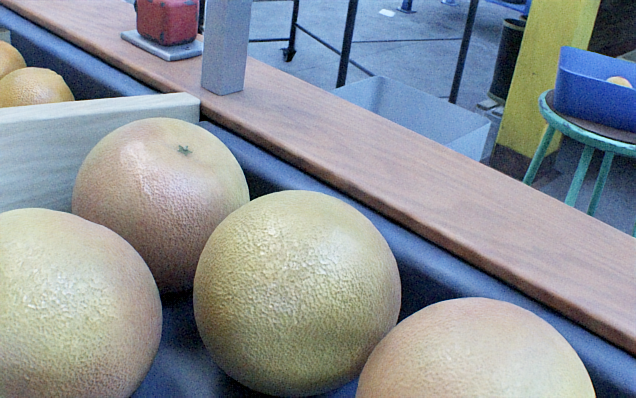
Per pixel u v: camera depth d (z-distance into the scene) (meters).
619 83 1.567
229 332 0.343
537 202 0.453
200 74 0.571
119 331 0.311
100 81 0.583
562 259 0.397
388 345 0.309
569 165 2.936
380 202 0.435
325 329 0.339
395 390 0.289
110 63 0.599
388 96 2.203
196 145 0.427
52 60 0.629
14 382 0.292
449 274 0.396
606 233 0.429
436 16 4.766
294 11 3.420
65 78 0.621
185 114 0.519
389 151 0.490
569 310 0.365
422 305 0.411
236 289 0.339
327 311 0.335
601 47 2.923
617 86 1.450
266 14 4.277
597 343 0.354
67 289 0.299
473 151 1.970
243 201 0.430
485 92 3.572
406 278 0.413
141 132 0.416
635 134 1.491
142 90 0.563
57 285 0.298
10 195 0.438
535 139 2.650
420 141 0.511
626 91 1.448
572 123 1.500
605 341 0.358
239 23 0.517
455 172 0.475
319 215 0.351
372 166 0.467
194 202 0.401
